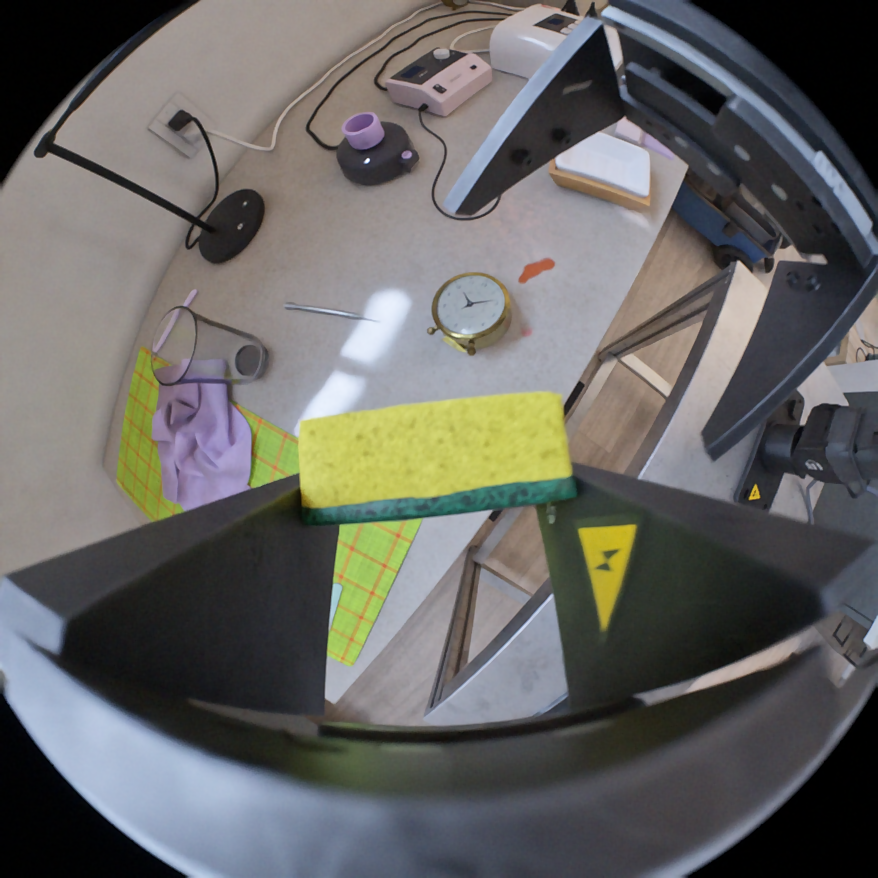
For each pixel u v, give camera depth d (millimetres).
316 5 208
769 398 55
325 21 256
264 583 51
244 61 241
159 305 447
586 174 291
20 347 218
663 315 558
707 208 727
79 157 123
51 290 237
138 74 121
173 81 180
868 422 122
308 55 314
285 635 55
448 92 312
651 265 987
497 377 369
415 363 382
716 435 69
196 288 430
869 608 212
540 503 70
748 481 315
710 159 65
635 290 1006
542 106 55
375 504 69
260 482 421
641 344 719
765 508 311
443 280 372
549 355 359
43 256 192
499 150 64
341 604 413
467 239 364
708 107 51
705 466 335
